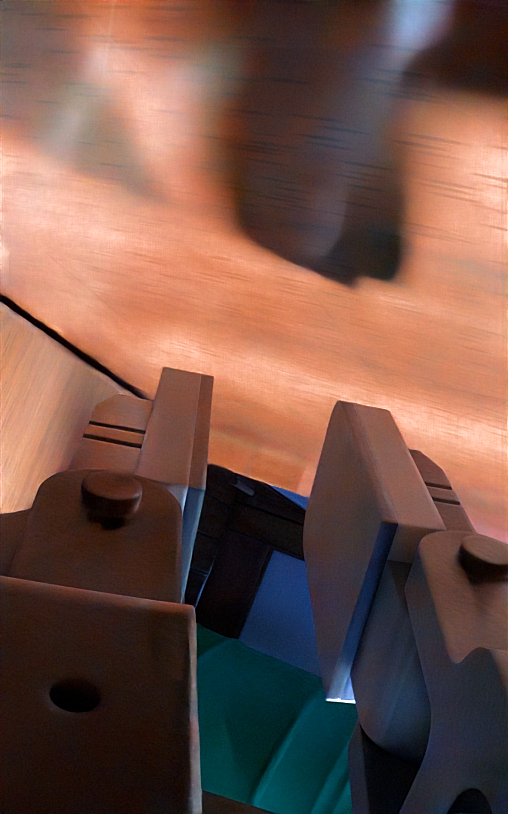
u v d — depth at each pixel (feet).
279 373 0.544
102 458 0.282
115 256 0.429
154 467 0.253
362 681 0.255
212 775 5.309
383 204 0.262
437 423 0.510
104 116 0.272
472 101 0.189
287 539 7.981
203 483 0.250
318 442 0.741
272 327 0.448
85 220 0.389
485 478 0.613
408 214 0.261
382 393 0.492
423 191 0.243
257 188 0.286
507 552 0.229
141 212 0.351
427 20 0.167
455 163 0.220
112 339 0.646
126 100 0.255
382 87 0.199
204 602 8.075
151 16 0.203
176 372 0.342
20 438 0.697
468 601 0.209
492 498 0.679
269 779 5.198
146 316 0.531
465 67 0.177
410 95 0.197
